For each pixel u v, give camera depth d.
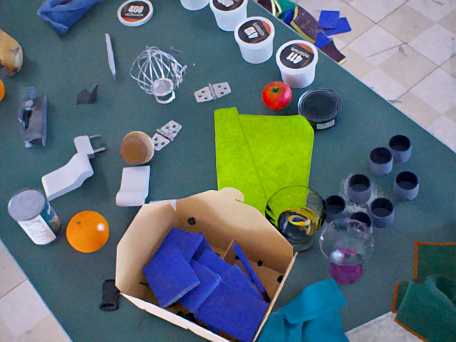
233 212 1.122
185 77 1.464
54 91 1.493
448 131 2.255
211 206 1.139
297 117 1.347
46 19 1.555
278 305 1.157
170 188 1.315
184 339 1.146
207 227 1.192
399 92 2.369
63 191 1.331
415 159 1.277
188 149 1.359
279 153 1.322
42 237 1.256
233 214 1.126
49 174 1.349
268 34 1.413
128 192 1.275
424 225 1.201
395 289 1.142
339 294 1.151
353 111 1.356
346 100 1.373
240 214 1.116
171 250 1.134
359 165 1.286
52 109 1.465
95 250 1.242
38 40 1.587
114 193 1.326
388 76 2.414
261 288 1.097
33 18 1.630
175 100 1.433
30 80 1.520
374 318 1.122
